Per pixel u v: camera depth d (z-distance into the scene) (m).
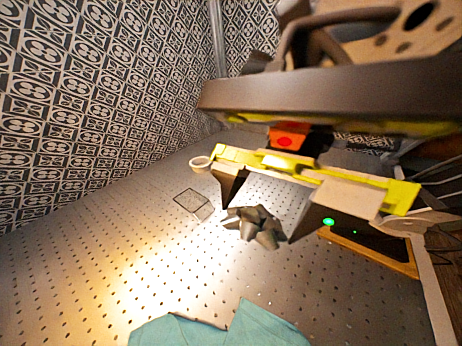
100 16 0.334
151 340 0.220
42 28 0.285
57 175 0.412
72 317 0.248
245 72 0.110
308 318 0.234
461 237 0.946
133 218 0.411
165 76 0.512
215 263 0.306
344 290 0.260
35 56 0.294
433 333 0.215
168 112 0.590
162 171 0.598
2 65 0.271
